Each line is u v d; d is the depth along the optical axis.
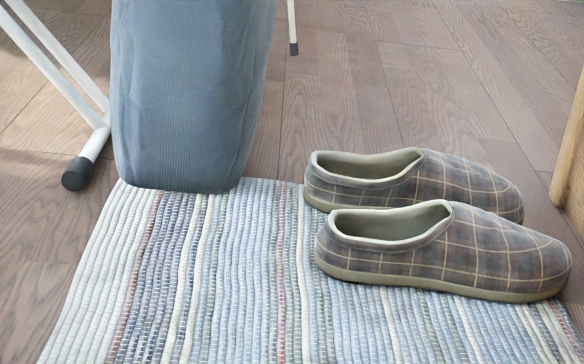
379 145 1.200
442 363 0.746
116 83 0.939
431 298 0.839
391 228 0.893
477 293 0.837
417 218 0.888
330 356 0.736
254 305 0.792
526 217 1.042
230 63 0.906
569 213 1.053
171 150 0.941
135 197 0.954
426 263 0.836
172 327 0.746
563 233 1.015
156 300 0.779
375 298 0.827
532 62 1.697
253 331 0.756
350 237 0.827
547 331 0.807
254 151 1.130
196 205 0.951
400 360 0.743
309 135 1.204
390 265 0.834
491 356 0.763
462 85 1.505
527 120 1.372
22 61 1.355
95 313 0.750
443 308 0.825
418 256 0.833
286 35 1.676
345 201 0.960
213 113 0.925
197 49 0.894
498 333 0.795
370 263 0.834
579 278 0.921
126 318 0.748
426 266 0.837
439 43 1.753
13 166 1.011
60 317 0.740
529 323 0.816
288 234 0.922
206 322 0.760
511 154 1.228
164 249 0.862
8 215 0.904
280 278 0.840
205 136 0.937
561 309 0.846
